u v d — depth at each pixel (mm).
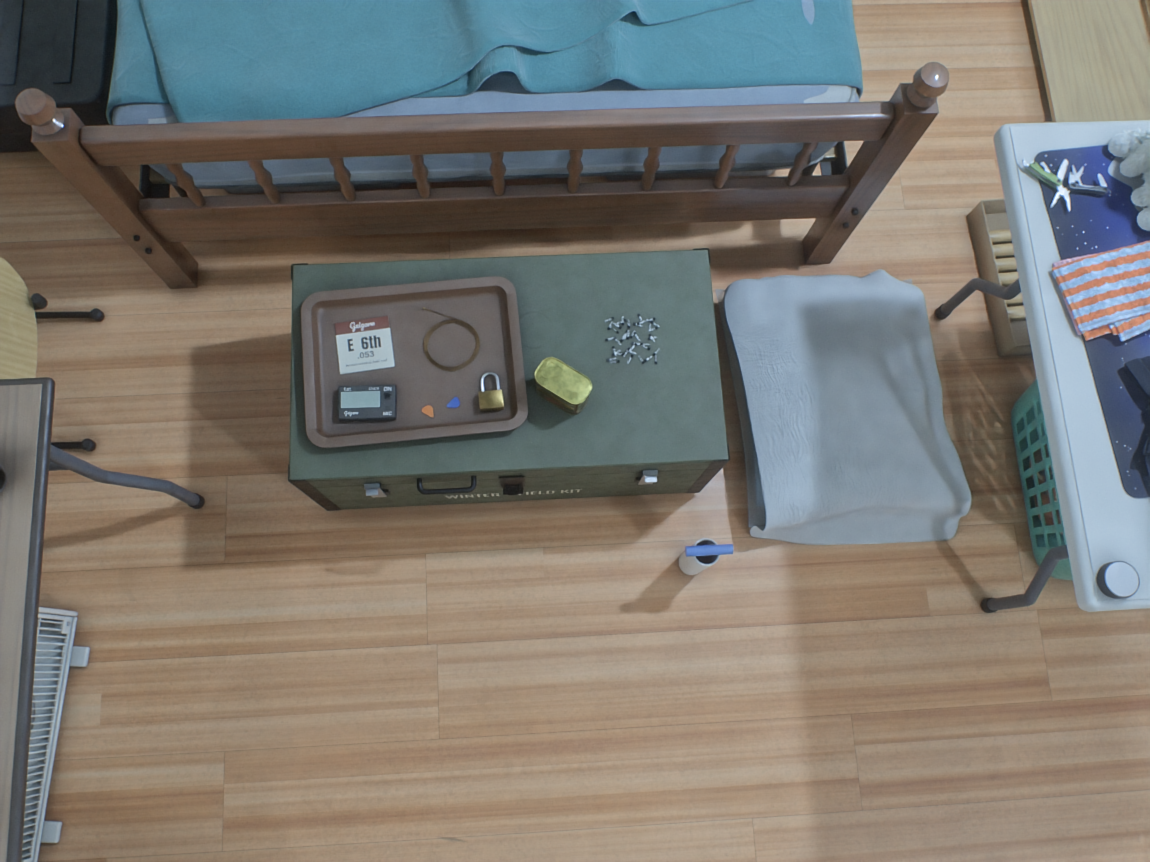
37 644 1927
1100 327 1383
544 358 1771
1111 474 1344
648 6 1749
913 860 1906
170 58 1687
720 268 2202
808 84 1731
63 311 2124
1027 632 2024
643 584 2021
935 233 2242
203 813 1883
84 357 2100
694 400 1761
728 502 2070
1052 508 1945
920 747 1960
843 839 1912
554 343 1779
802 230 2232
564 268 1816
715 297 2184
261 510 2032
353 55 1707
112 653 1951
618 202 1899
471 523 2040
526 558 2026
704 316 1802
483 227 1973
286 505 2036
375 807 1897
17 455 1298
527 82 1700
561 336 1783
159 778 1896
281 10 1726
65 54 2062
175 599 1981
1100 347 1387
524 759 1928
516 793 1912
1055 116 2277
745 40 1751
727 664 1987
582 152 1724
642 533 2047
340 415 1711
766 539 2053
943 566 2052
